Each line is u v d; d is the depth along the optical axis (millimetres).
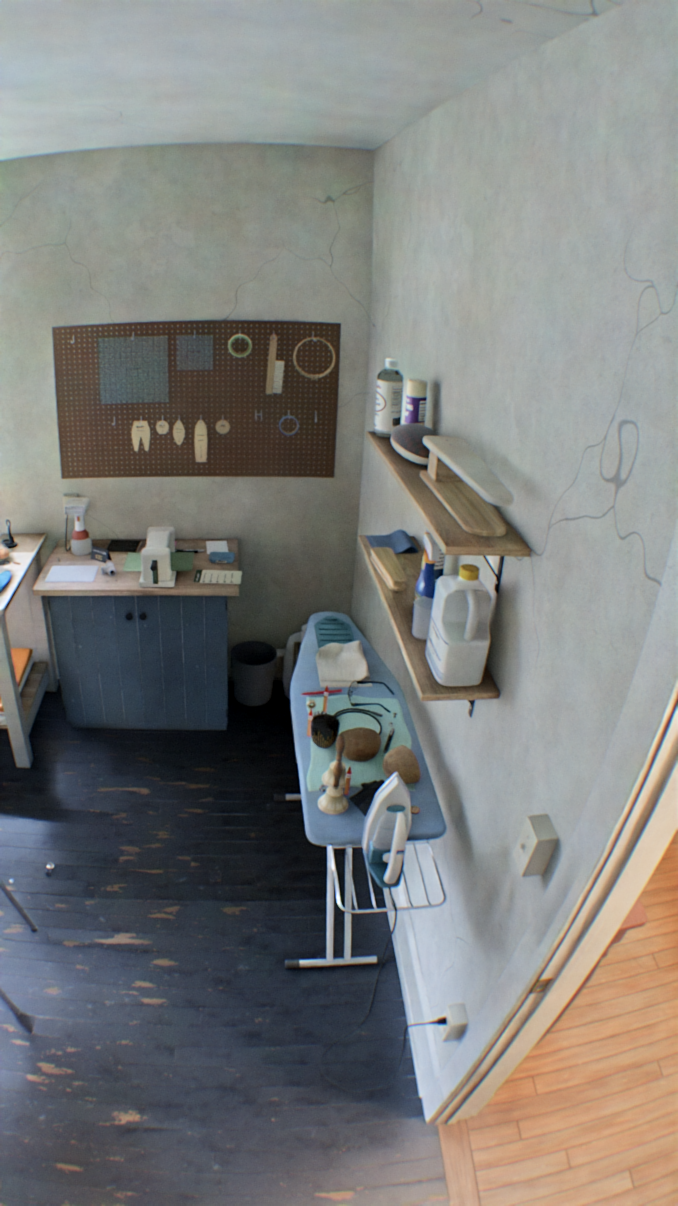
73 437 3249
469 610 1517
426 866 2126
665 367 839
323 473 3350
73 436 3246
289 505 3452
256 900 2566
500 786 1546
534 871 1255
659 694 874
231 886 2630
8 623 3761
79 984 2183
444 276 1871
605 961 2151
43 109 1741
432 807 1818
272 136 2434
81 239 2807
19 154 2515
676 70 586
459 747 1875
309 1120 1716
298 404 3186
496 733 1595
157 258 2865
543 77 990
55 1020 2035
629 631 998
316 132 2303
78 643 3202
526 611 1434
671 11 526
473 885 1669
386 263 2600
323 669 2418
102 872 2675
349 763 1990
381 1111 1728
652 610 927
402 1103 1748
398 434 1931
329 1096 1795
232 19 1034
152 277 2908
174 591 3020
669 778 904
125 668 3268
